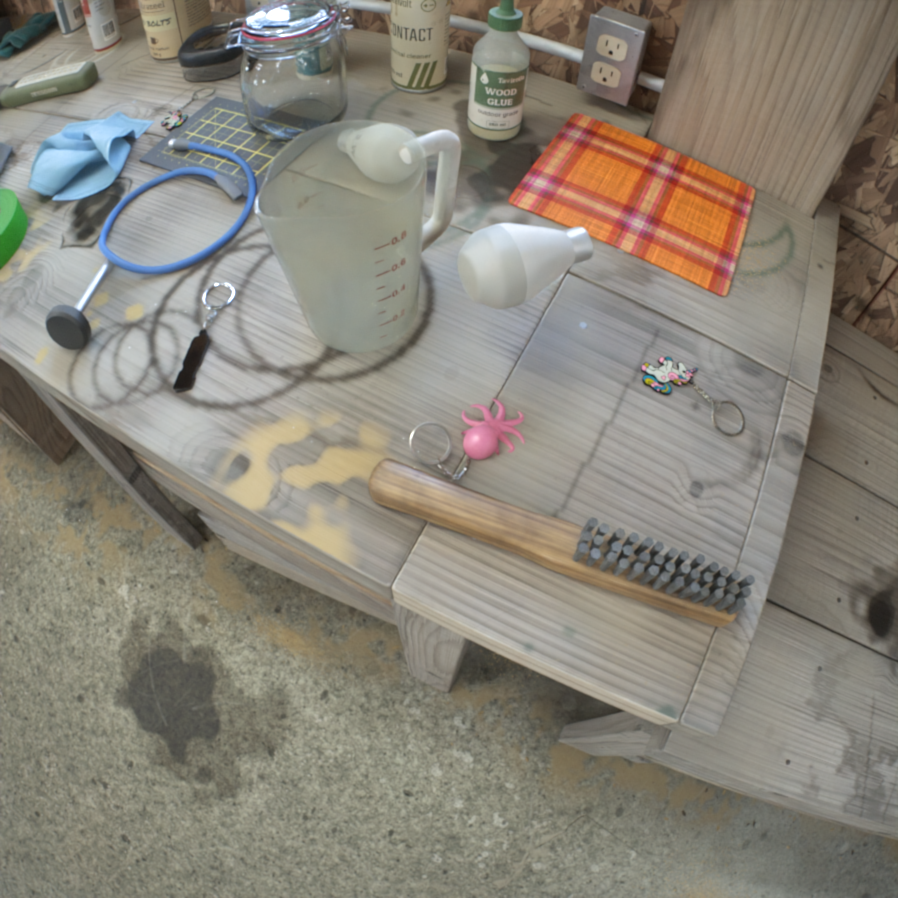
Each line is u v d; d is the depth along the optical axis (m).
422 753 1.239
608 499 0.469
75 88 0.674
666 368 0.518
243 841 1.120
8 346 0.498
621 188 0.610
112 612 1.307
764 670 0.583
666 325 0.541
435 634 0.729
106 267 0.522
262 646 1.310
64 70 0.658
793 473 0.487
